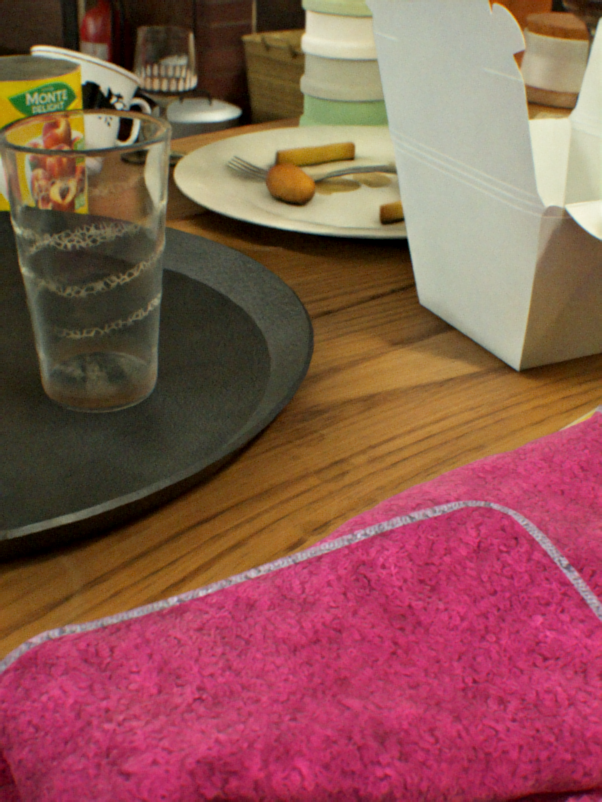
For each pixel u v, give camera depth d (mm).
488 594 338
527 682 314
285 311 553
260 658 296
